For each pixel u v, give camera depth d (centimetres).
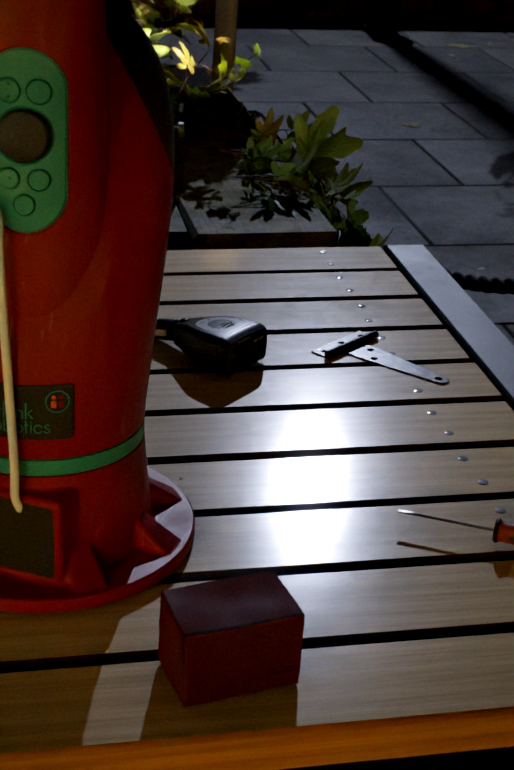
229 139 233.4
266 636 78.5
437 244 393.1
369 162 471.5
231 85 292.2
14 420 83.7
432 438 112.1
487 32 723.1
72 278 82.5
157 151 86.1
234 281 143.8
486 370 126.0
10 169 79.4
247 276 145.4
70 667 82.6
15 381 83.7
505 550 96.5
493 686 82.0
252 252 152.8
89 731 76.4
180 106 217.8
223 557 93.8
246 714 78.4
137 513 91.9
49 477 86.4
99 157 81.6
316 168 222.7
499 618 88.7
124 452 89.1
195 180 209.7
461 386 121.9
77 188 80.8
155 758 76.2
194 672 77.5
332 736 78.1
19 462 85.8
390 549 95.8
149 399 116.2
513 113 551.5
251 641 78.2
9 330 83.0
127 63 85.3
